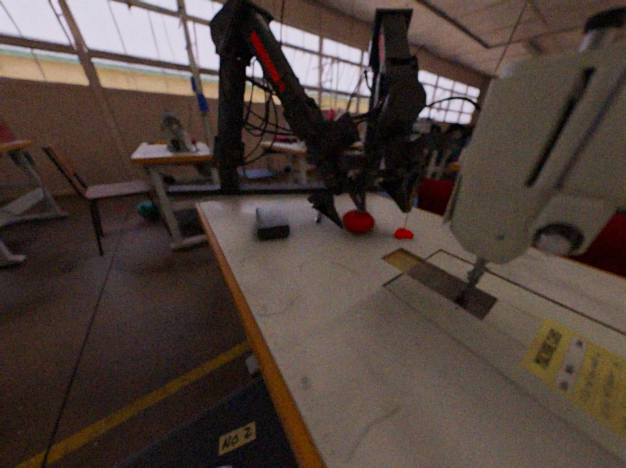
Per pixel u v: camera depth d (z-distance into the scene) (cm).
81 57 239.1
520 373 19.3
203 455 33.5
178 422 70.5
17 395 75.9
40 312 108.4
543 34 448.9
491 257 22.6
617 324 24.7
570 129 14.8
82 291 122.5
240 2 37.0
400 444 14.7
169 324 104.4
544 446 14.8
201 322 106.1
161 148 169.7
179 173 341.2
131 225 201.2
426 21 413.1
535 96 15.7
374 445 14.6
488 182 19.4
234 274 30.7
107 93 262.2
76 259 150.0
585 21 392.8
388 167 39.5
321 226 46.5
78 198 264.2
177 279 134.4
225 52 43.9
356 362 19.7
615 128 13.3
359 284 29.6
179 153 146.3
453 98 32.6
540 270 34.1
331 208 42.2
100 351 91.2
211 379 82.6
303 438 14.8
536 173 18.9
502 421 16.1
